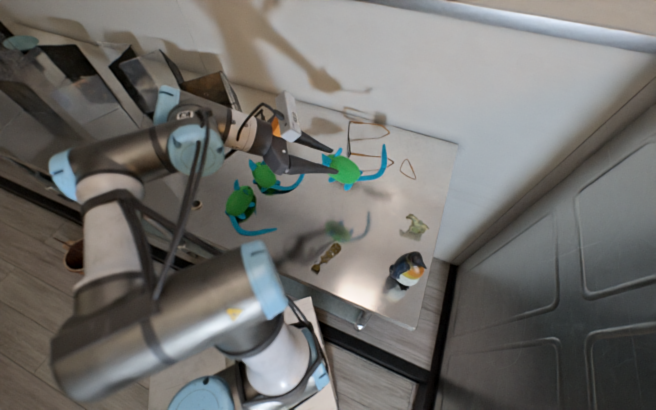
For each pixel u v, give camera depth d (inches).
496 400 28.86
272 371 12.69
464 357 39.51
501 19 22.51
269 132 17.98
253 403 13.79
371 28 27.35
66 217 72.45
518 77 25.70
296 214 28.54
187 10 34.20
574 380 20.54
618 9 22.18
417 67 28.65
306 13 28.69
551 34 22.03
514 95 27.11
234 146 17.38
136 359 7.99
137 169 12.38
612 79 23.05
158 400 20.50
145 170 12.56
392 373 53.80
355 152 33.28
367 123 34.07
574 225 26.42
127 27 40.76
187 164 12.64
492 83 27.02
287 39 31.98
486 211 42.13
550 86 25.26
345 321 53.50
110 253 9.77
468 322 42.28
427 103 31.50
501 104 28.31
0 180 72.32
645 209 19.69
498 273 38.22
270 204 29.22
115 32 42.68
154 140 12.36
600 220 23.45
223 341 9.37
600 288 21.09
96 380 7.75
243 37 34.14
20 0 45.55
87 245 9.98
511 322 31.09
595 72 23.13
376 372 53.89
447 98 30.08
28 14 47.77
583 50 22.28
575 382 20.39
